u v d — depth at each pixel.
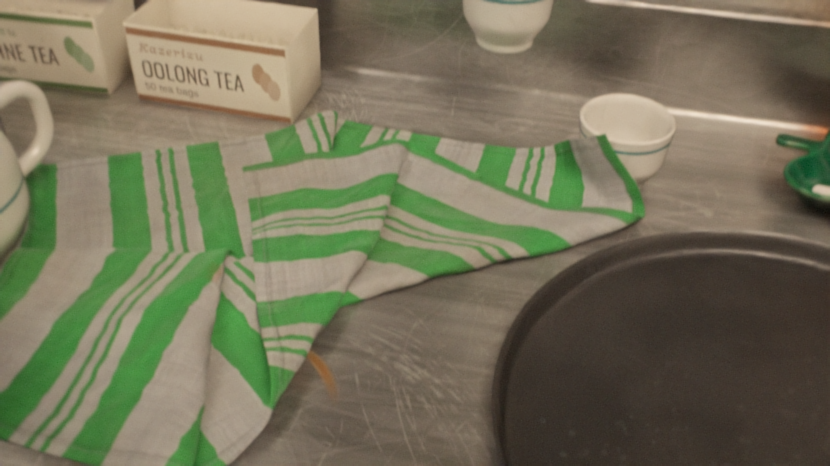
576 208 0.682
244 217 0.669
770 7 0.768
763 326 0.592
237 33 0.827
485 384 0.554
